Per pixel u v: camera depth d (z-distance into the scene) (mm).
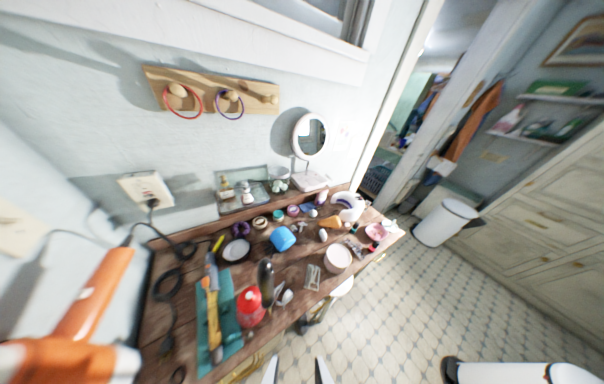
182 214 502
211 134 407
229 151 460
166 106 316
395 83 647
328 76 470
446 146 1823
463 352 1021
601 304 1076
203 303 416
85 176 326
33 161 266
